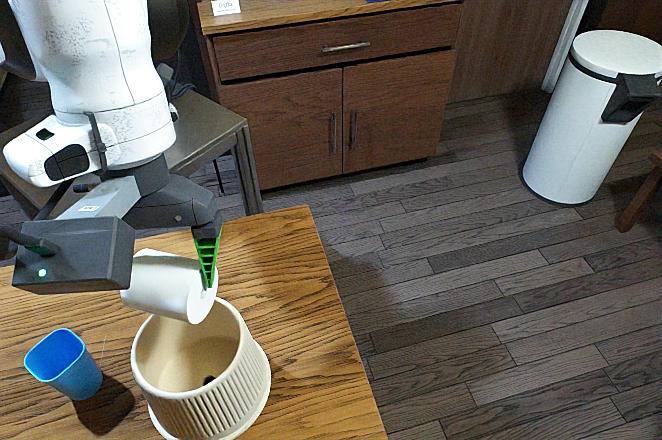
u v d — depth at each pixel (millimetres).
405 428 1466
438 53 1846
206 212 431
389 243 1990
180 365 648
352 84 1835
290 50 1659
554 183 2061
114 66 341
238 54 1617
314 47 1676
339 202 2165
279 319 731
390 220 2082
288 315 736
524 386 1553
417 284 1842
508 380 1568
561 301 1778
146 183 404
